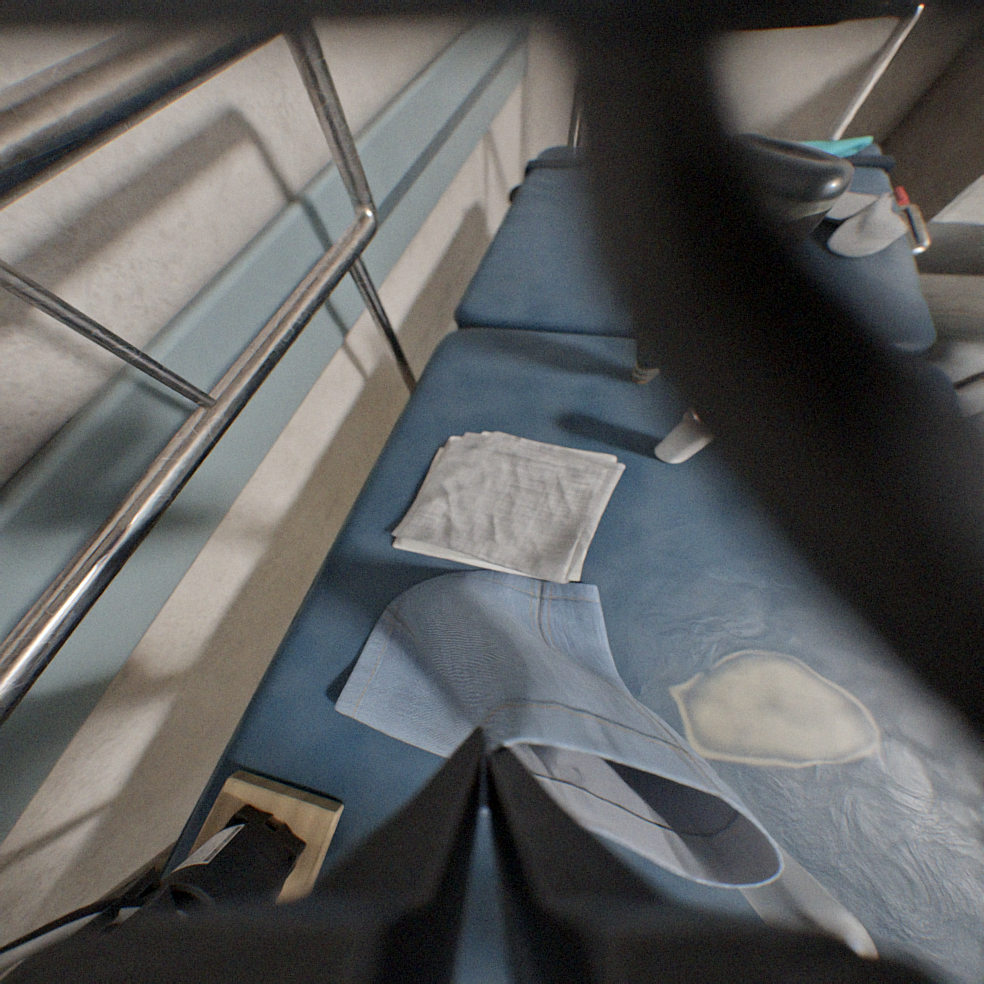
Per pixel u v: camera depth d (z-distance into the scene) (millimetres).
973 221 635
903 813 202
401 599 270
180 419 281
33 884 291
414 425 361
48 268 205
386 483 332
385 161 429
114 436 242
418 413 369
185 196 260
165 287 263
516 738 81
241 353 316
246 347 319
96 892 350
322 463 510
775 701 231
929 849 195
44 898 303
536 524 286
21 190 127
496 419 354
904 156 754
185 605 356
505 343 401
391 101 427
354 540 309
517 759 74
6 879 271
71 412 232
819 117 819
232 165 284
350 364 508
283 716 252
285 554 487
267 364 246
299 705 255
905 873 191
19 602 218
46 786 280
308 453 474
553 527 284
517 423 350
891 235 409
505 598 257
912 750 214
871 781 209
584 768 140
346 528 317
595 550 286
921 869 192
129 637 290
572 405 353
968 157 609
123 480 255
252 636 468
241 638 449
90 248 219
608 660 234
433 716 233
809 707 227
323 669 265
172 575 312
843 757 215
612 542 287
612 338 392
